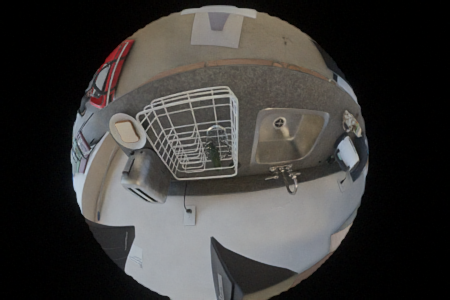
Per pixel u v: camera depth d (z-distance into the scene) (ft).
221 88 1.027
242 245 1.571
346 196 1.553
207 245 1.623
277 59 2.709
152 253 1.472
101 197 2.246
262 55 2.681
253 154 1.805
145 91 0.953
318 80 0.820
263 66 0.837
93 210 1.774
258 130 1.439
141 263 1.256
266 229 1.688
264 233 1.648
